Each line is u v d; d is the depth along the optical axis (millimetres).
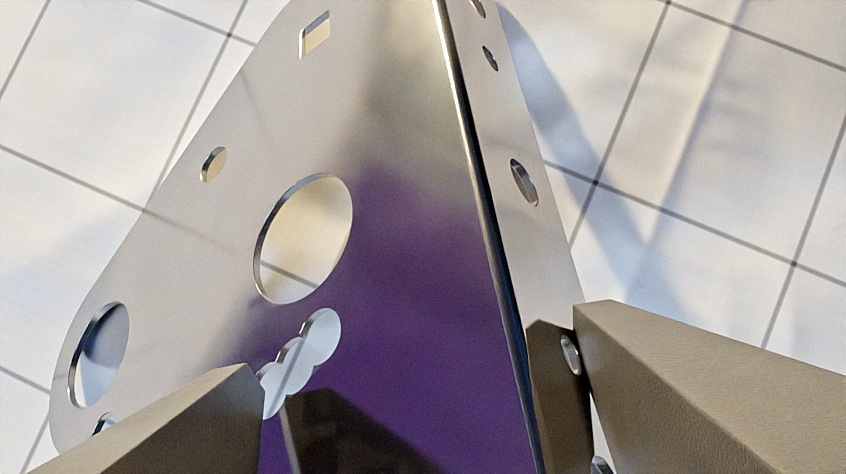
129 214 193
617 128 188
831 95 186
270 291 188
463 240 104
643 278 183
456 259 104
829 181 183
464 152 112
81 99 199
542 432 84
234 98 177
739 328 180
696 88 189
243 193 154
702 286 181
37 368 189
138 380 151
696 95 188
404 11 141
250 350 128
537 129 190
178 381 141
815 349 178
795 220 182
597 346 91
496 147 120
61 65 200
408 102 127
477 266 100
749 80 188
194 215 166
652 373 64
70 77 200
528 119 151
